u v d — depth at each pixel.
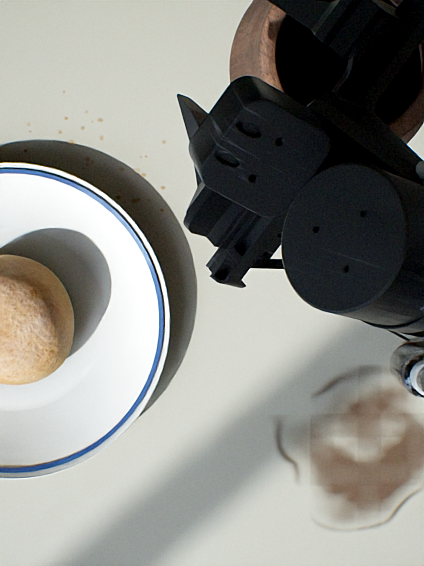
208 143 0.657
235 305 1.043
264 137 0.654
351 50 0.715
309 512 1.053
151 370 1.025
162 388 1.045
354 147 0.706
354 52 0.714
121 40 1.030
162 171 1.036
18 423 1.036
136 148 1.034
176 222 1.038
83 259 1.033
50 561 1.050
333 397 1.049
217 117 0.661
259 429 1.049
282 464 1.051
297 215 0.641
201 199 0.749
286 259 0.641
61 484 1.047
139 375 1.029
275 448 1.050
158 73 1.032
